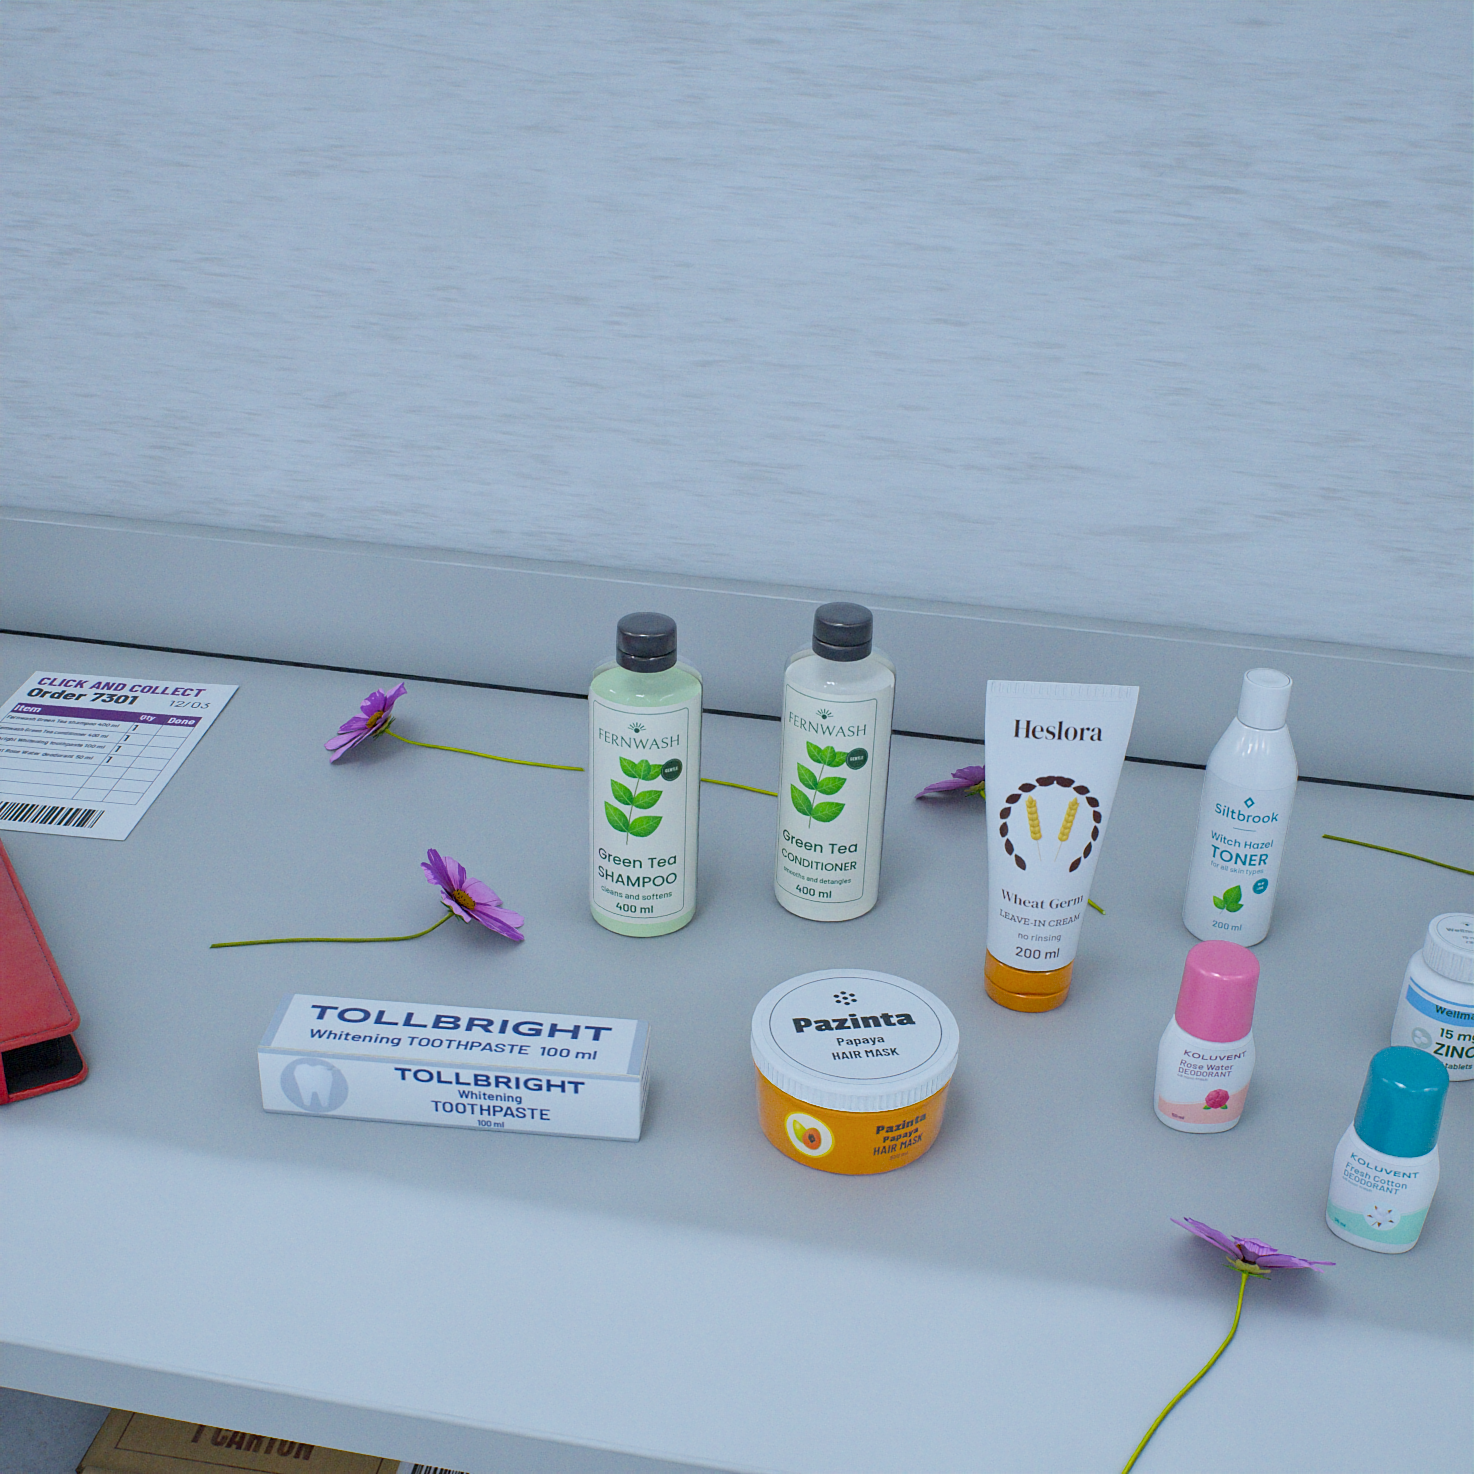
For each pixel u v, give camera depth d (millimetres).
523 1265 876
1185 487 1256
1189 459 1247
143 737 1298
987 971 1067
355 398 1331
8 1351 826
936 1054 934
